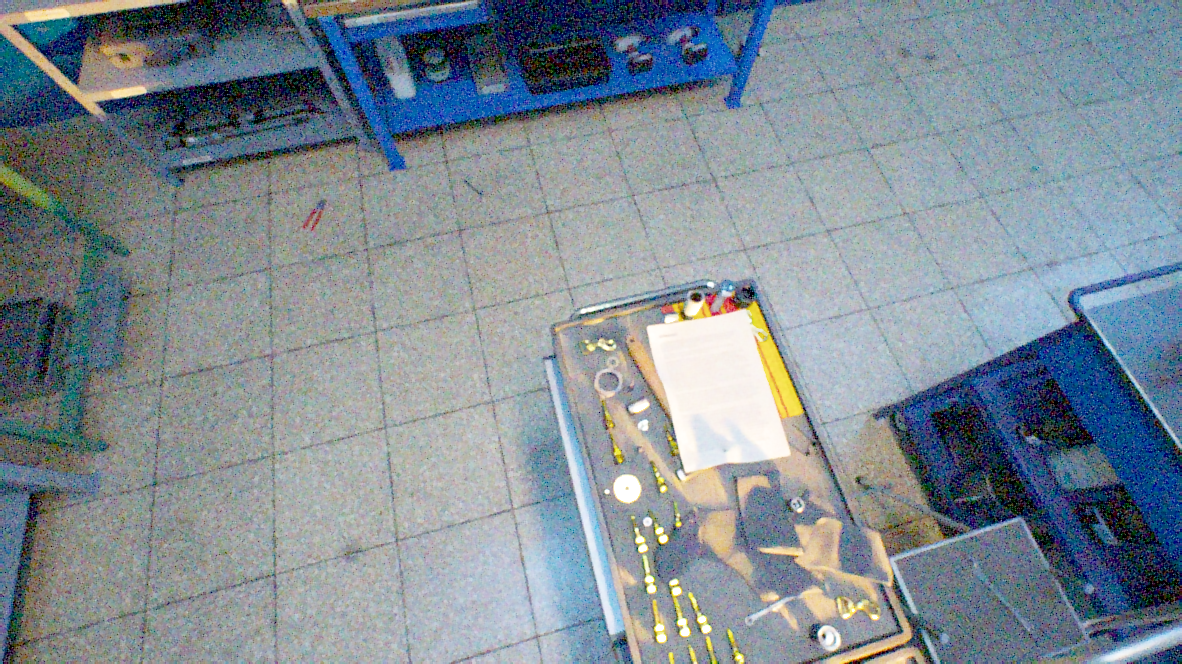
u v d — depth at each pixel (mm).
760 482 917
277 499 1774
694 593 854
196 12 1899
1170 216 2367
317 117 2298
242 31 1995
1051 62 2769
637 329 1046
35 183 2284
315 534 1732
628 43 2419
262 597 1653
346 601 1654
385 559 1706
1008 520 1179
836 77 2681
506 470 1832
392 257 2176
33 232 2181
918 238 2282
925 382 2007
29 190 1751
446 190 2324
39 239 2168
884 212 2335
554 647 1617
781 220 2303
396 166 2359
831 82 2665
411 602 1657
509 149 2430
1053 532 1315
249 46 1963
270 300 2080
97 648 1586
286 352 1992
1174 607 908
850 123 2552
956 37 2831
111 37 1835
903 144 2505
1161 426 1017
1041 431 1345
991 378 1488
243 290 2095
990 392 1471
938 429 1756
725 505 912
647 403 964
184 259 2147
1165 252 2285
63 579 1659
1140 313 1110
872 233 2287
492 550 1725
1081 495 1360
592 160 2416
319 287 2109
